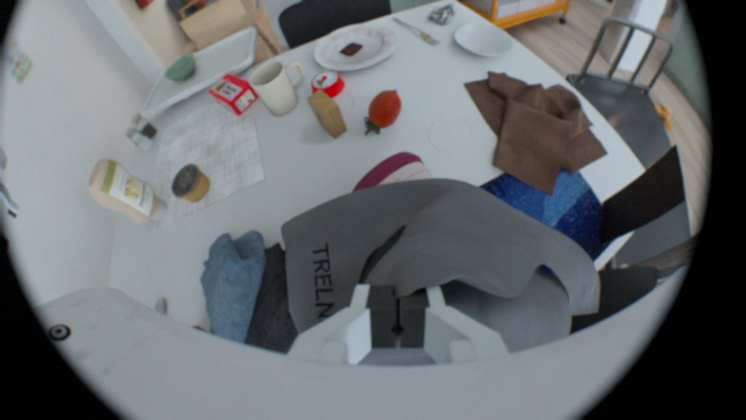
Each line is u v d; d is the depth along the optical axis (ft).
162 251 1.242
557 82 1.359
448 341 0.167
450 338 0.165
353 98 1.659
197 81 2.140
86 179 3.260
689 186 1.849
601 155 0.987
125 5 5.432
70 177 2.853
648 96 2.453
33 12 1.836
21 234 1.319
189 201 1.427
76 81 3.396
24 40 1.728
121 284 1.124
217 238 1.126
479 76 1.538
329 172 1.350
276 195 1.332
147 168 1.755
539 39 5.197
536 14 4.827
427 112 1.450
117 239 1.364
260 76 1.641
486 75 1.531
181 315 0.978
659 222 1.465
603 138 1.039
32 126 2.072
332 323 0.188
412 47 1.876
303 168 1.403
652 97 3.276
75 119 3.268
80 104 3.468
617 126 2.411
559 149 1.058
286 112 1.693
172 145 1.828
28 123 1.971
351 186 1.270
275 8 6.282
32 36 1.957
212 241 1.230
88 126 3.626
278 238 1.175
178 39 8.731
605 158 0.972
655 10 2.306
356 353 0.191
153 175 1.681
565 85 1.328
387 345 0.208
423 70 1.683
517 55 1.589
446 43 1.826
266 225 1.232
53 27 2.585
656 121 2.168
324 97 1.357
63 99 2.971
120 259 1.250
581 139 1.081
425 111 1.458
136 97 5.545
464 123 1.344
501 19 4.804
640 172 0.838
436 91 1.537
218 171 1.525
